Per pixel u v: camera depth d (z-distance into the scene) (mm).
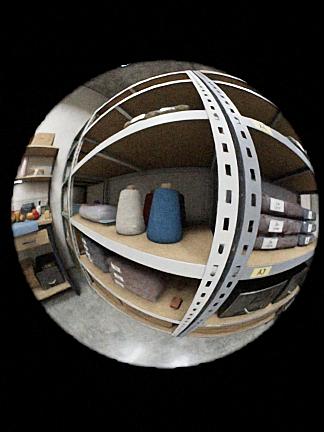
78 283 601
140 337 239
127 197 319
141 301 338
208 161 436
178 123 189
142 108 319
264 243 165
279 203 129
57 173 568
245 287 326
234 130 110
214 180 521
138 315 417
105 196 871
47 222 302
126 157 432
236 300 171
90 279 668
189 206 610
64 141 456
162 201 277
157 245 266
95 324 206
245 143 106
